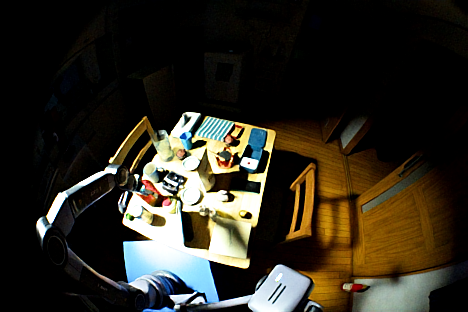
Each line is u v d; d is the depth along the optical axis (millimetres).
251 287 1058
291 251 1317
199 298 405
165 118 1539
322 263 1311
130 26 715
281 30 1555
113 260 717
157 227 549
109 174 215
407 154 3134
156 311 392
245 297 267
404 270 749
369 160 2393
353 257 1387
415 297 526
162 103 1363
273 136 1047
